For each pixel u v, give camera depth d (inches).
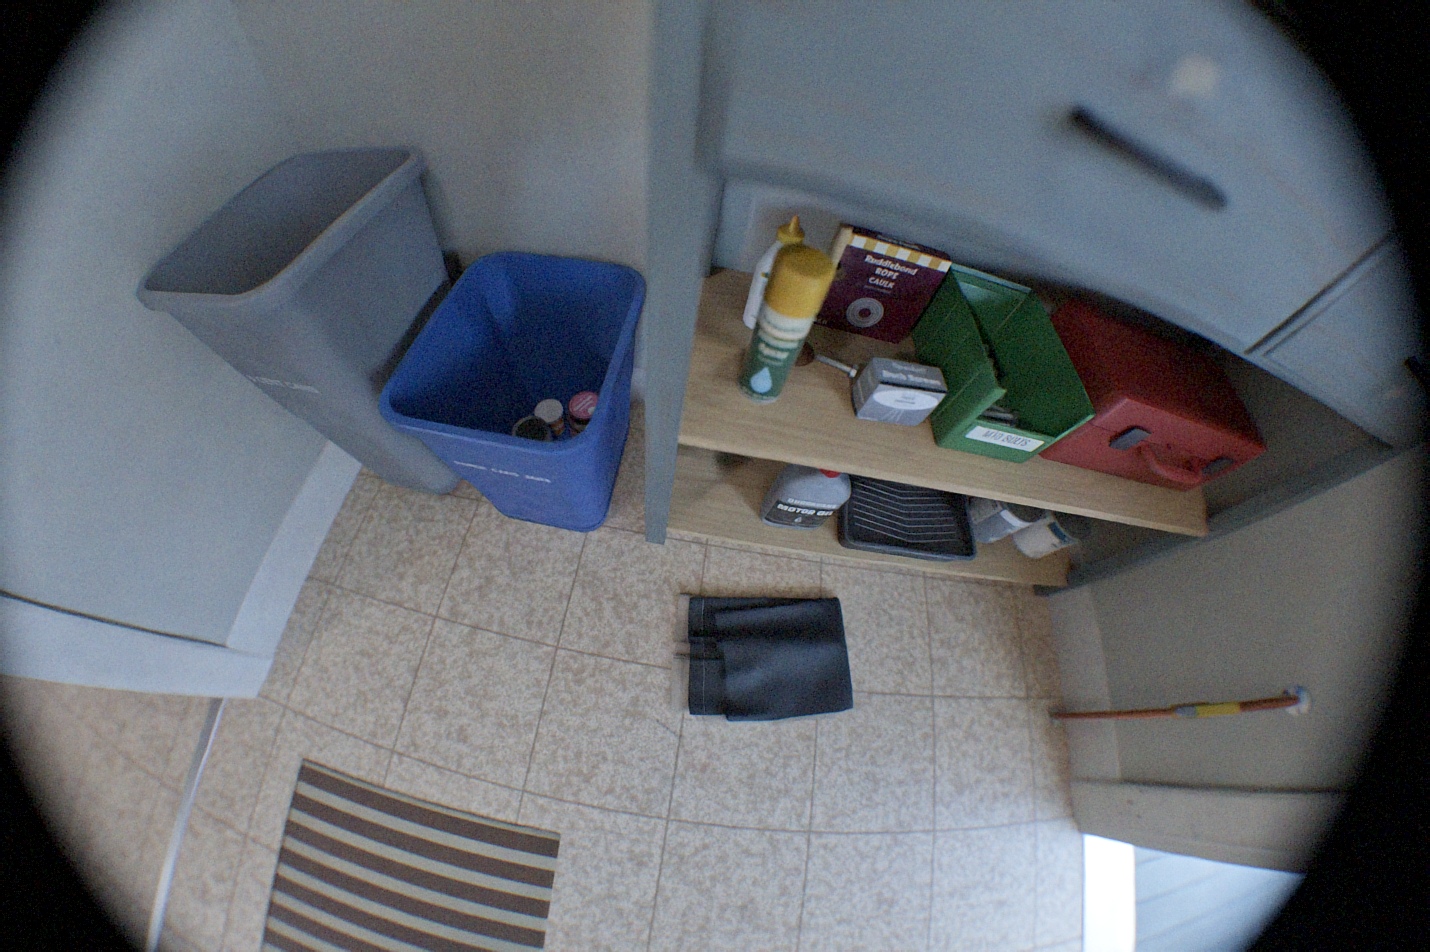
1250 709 13.43
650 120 7.61
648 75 16.74
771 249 18.43
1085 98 5.16
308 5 13.13
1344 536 11.33
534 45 15.77
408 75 16.83
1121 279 7.81
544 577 30.13
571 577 30.35
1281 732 12.06
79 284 10.39
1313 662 11.57
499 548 30.86
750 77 6.35
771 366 17.29
